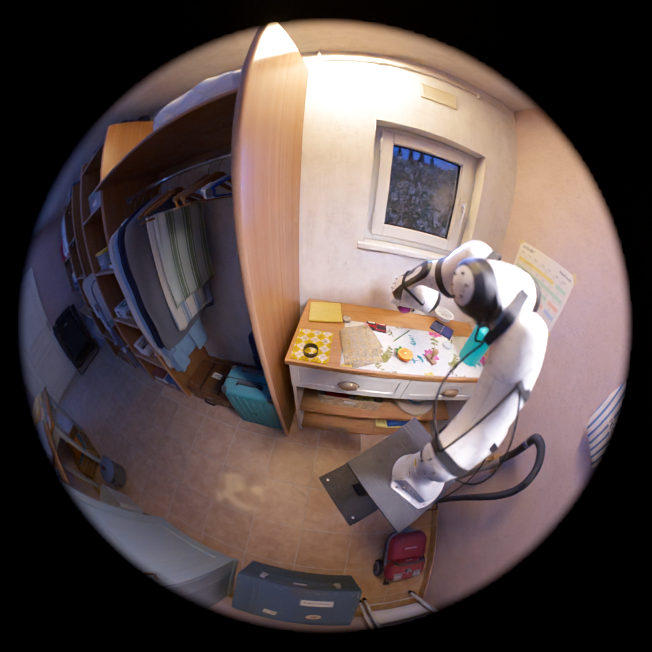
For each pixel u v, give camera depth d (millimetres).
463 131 394
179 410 1313
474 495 422
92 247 554
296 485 1015
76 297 1116
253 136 292
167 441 1052
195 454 1049
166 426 1155
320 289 1128
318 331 928
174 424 1195
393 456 550
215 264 1100
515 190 478
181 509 638
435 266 423
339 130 557
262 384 1088
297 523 781
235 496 870
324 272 1055
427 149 574
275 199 544
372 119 492
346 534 722
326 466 1145
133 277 549
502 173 457
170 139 279
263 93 211
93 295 813
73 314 1030
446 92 240
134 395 1272
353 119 507
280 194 571
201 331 1327
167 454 962
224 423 1322
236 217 383
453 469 217
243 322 1392
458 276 256
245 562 440
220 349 1669
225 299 1275
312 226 897
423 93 303
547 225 335
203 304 1020
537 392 420
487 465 501
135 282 567
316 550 613
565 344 301
